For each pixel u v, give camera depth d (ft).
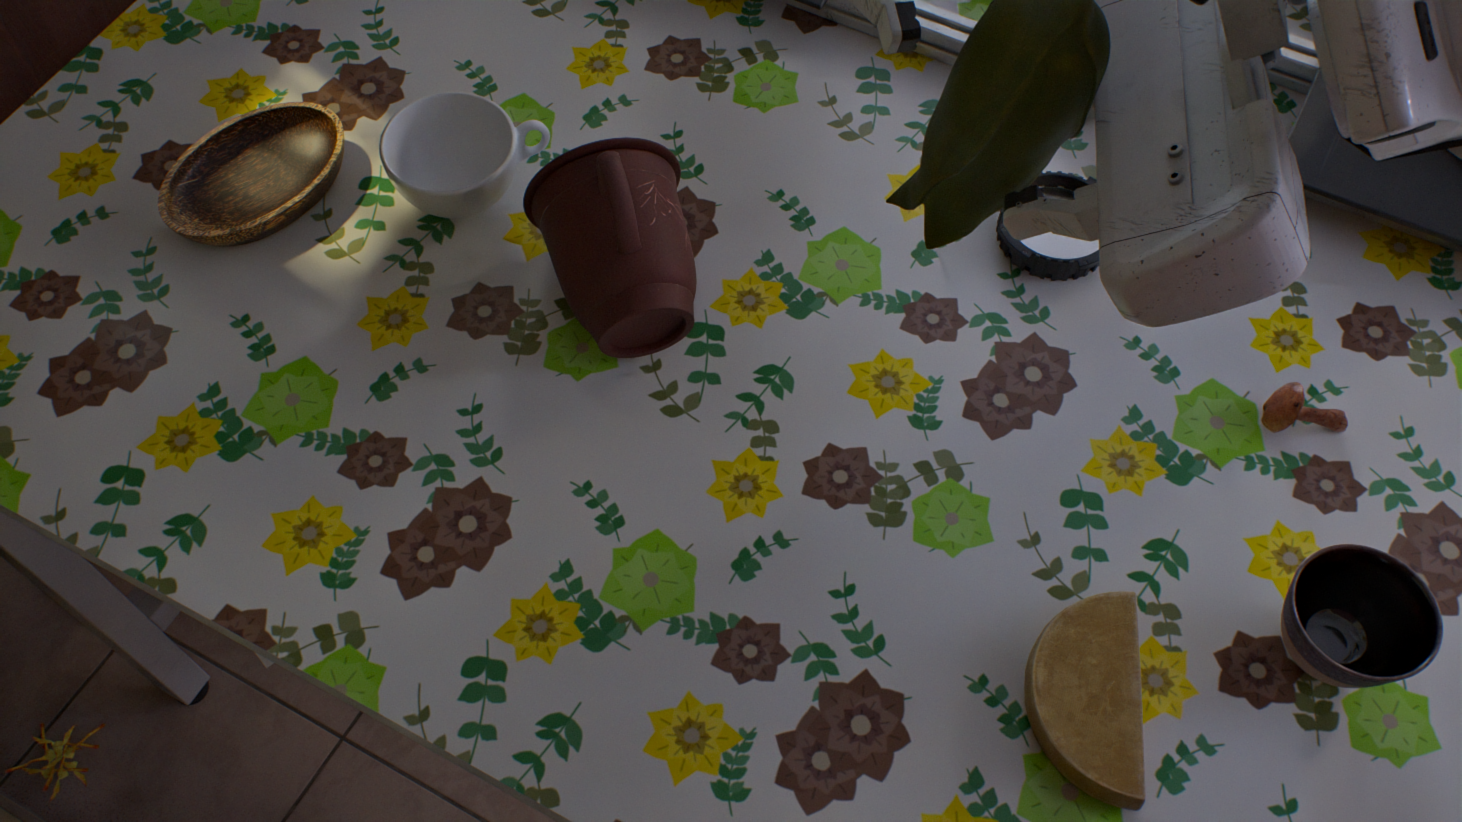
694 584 2.880
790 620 2.839
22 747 5.325
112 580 5.689
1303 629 2.603
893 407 3.111
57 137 3.516
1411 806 2.651
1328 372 3.166
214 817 5.187
